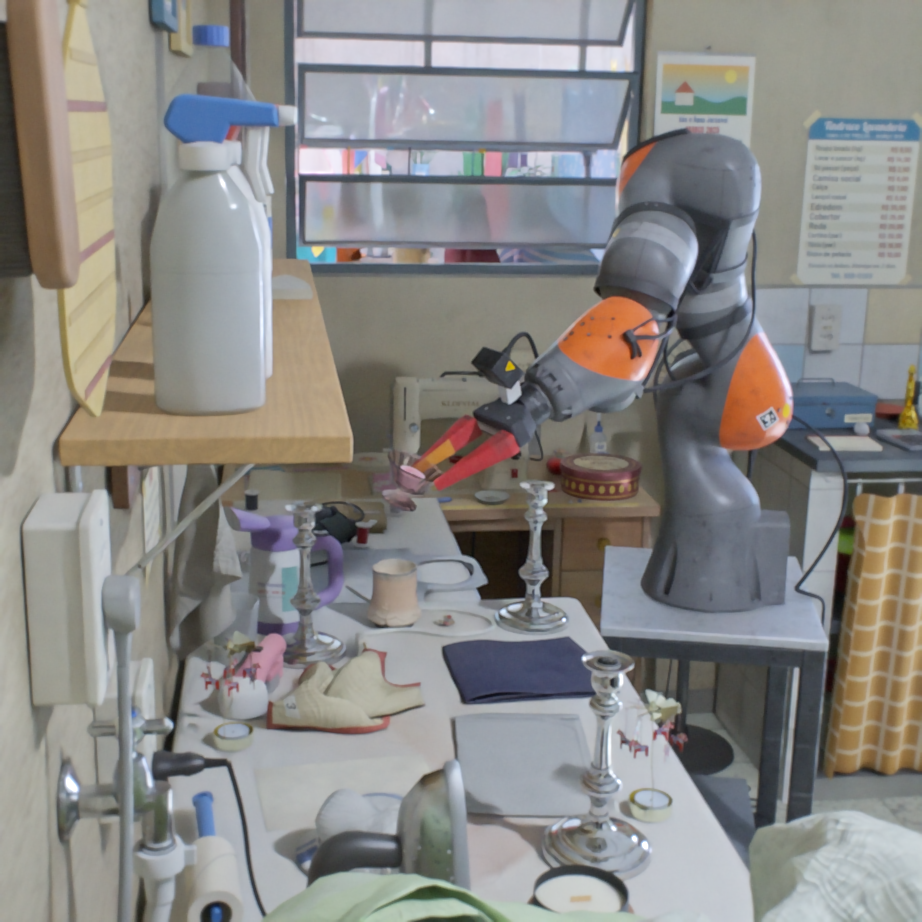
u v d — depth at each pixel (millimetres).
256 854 1444
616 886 1201
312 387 1083
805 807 2319
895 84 3408
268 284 1087
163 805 926
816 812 3248
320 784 1596
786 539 2393
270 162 3256
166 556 1824
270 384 1091
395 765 1646
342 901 749
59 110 547
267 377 1104
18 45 519
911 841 637
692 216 2150
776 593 2404
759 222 3450
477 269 3452
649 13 3322
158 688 1679
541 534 3235
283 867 1420
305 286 1620
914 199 3490
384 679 1781
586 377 1924
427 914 711
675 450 2393
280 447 920
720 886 1402
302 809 1538
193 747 1684
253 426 944
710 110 3353
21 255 542
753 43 3336
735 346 2256
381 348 3404
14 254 541
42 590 794
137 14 1513
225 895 1286
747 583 2402
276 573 2024
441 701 1831
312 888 797
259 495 3074
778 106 3384
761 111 3381
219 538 1712
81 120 694
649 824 1523
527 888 1391
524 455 3179
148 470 1553
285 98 3286
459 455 3441
